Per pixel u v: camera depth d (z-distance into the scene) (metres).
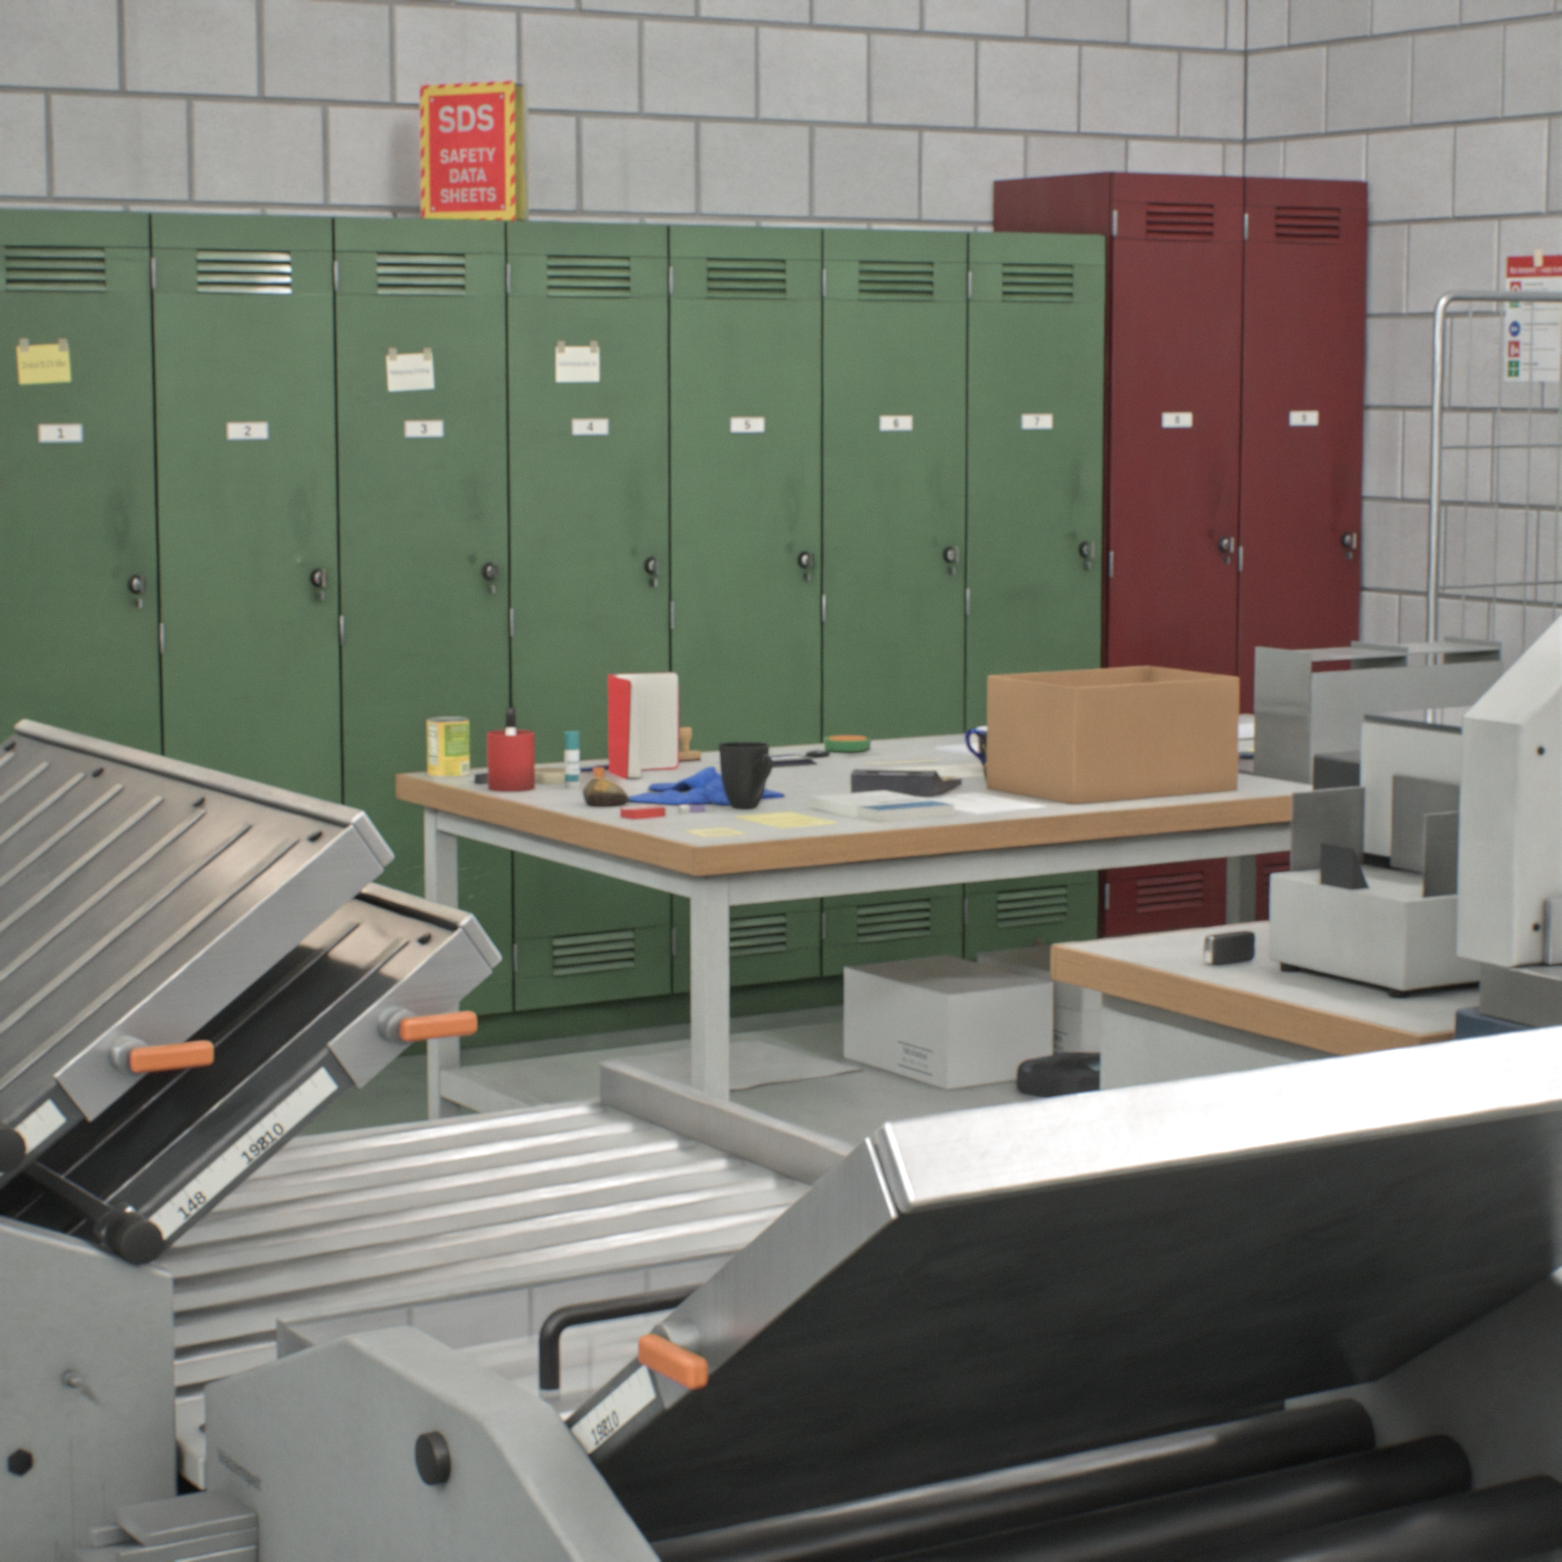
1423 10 8.244
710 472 7.511
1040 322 7.939
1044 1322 1.625
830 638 7.725
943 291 7.787
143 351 6.789
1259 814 5.816
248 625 6.971
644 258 7.367
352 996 2.061
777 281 7.557
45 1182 2.029
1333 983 4.087
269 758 7.027
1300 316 8.350
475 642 7.250
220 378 6.881
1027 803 5.723
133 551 6.823
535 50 7.749
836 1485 1.823
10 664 6.713
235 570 6.943
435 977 2.049
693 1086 5.362
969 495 7.886
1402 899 3.967
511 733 5.917
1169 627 8.239
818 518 7.673
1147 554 8.179
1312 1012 3.919
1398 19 8.322
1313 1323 1.828
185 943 1.997
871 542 7.756
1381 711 6.064
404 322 7.083
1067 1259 1.525
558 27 7.773
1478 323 8.154
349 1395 1.744
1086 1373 1.762
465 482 7.197
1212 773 5.880
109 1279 1.915
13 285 6.636
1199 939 4.397
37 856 2.263
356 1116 6.728
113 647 6.822
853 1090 5.993
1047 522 8.012
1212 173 8.811
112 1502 1.930
